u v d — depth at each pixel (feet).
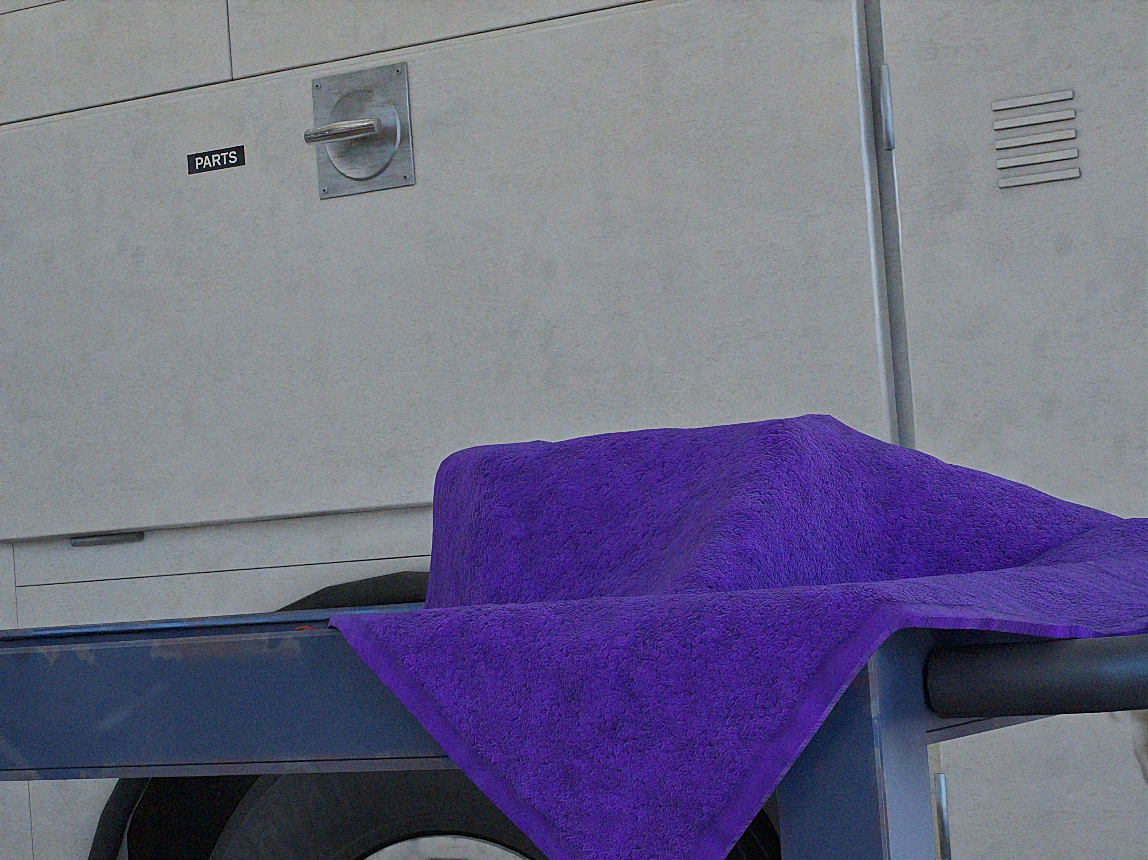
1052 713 3.046
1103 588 3.357
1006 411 8.662
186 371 10.355
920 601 2.993
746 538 3.673
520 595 3.944
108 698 3.549
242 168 10.215
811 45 9.007
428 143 9.786
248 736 3.432
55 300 10.688
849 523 3.816
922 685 3.108
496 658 3.190
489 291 9.656
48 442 10.709
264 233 10.163
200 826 11.221
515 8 9.713
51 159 10.695
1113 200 8.478
